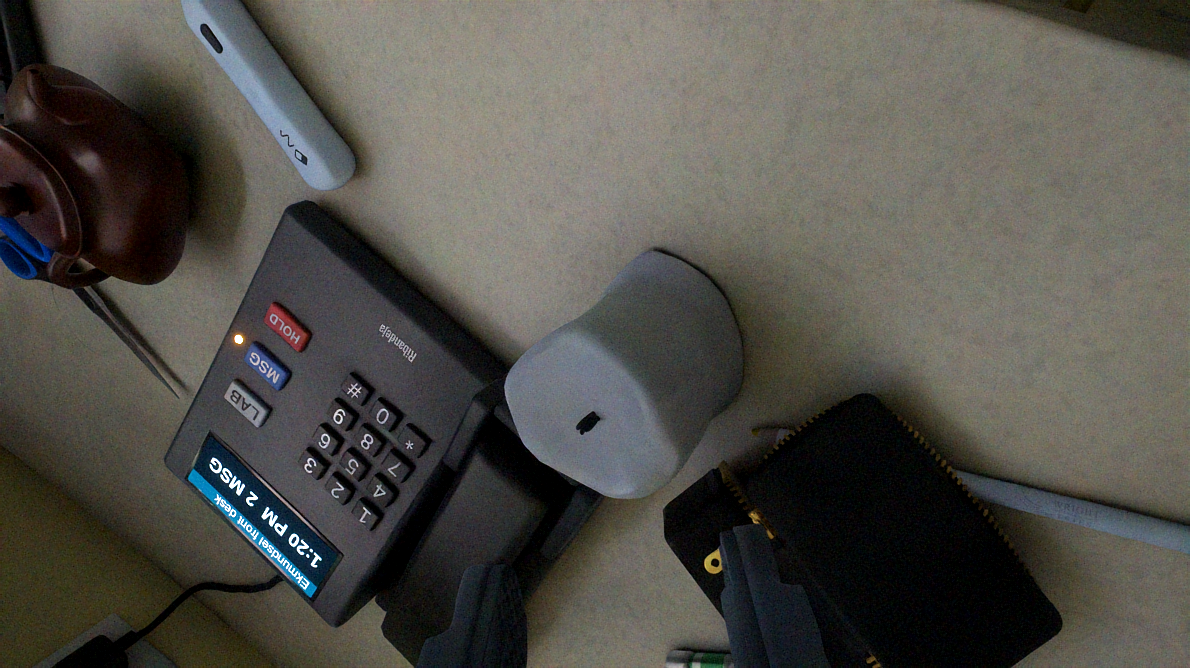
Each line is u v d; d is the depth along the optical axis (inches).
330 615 18.02
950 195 10.03
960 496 11.04
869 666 11.36
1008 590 10.90
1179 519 10.32
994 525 11.18
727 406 12.74
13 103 17.07
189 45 16.79
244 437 17.94
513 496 13.74
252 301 17.01
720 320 12.03
